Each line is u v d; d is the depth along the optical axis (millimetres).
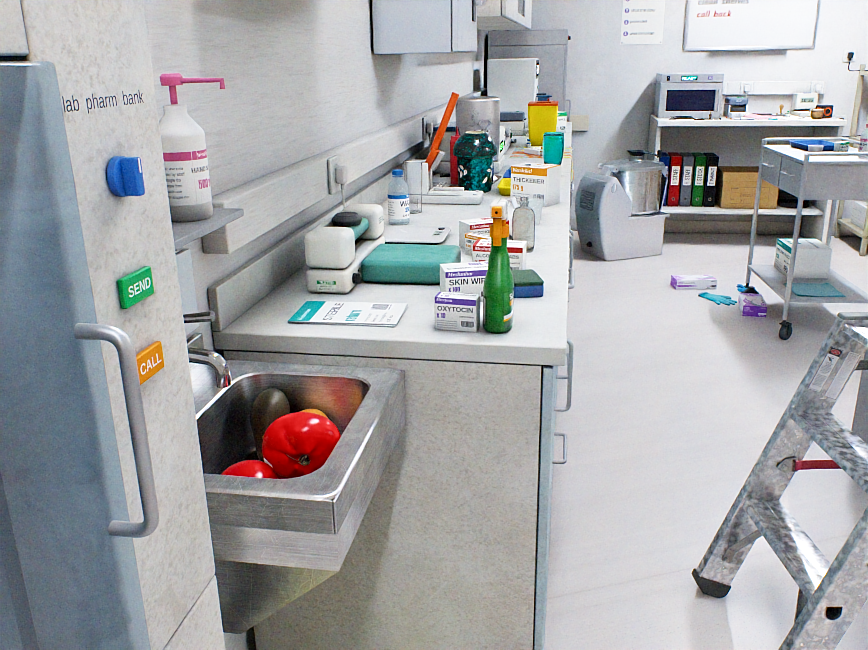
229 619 1035
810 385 1843
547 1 5744
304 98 1813
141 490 502
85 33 502
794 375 3411
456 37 2328
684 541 2273
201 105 1309
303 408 1274
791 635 1616
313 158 1828
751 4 5515
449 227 2168
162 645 633
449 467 1384
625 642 1889
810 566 1693
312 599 1531
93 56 511
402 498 1421
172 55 1208
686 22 5618
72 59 490
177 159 1099
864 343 1706
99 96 519
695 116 5471
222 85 1086
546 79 5380
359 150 2117
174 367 634
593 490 2545
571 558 2206
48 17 466
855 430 2560
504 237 1310
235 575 971
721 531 1985
